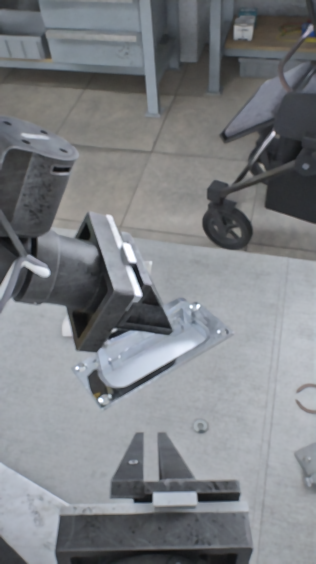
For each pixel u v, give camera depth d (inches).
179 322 19.59
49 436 29.24
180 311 19.37
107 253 15.15
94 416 29.88
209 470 27.37
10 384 31.67
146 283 14.70
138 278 15.00
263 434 28.53
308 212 61.17
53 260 14.07
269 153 76.16
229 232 69.25
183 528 9.82
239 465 27.45
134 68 95.26
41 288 14.09
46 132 13.58
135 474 10.90
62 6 84.01
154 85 90.94
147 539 9.65
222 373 31.22
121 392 17.09
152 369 18.41
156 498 10.10
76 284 14.64
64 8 84.19
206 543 9.62
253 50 96.76
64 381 31.57
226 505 10.22
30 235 13.16
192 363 31.82
